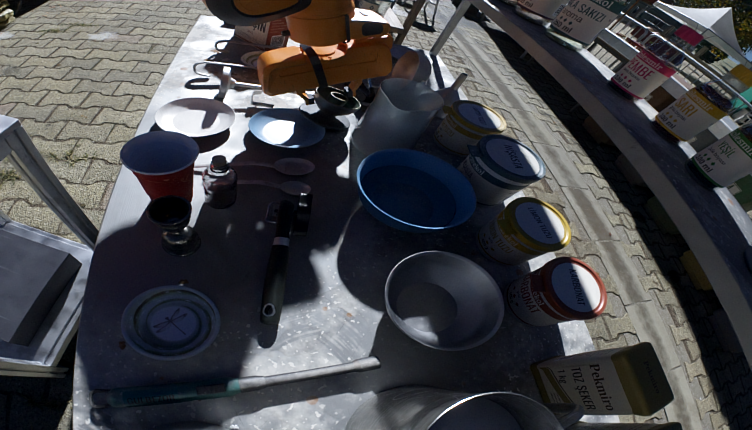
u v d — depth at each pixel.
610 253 1.882
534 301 0.417
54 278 0.747
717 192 0.273
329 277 0.419
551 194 2.030
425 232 0.458
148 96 1.534
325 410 0.321
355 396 0.339
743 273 0.197
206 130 0.498
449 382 0.378
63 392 0.743
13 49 1.445
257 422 0.293
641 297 1.739
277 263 0.378
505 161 0.505
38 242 0.769
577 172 2.316
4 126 0.382
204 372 0.308
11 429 0.614
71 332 0.765
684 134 0.284
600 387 0.318
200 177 0.448
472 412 0.270
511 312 0.459
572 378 0.353
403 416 0.258
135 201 0.396
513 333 0.447
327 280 0.416
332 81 0.506
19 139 0.423
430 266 0.444
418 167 0.534
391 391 0.336
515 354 0.427
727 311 0.191
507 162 0.505
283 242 0.395
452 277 0.451
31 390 0.708
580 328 0.486
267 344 0.347
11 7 1.684
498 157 0.506
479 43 3.485
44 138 1.209
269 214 0.447
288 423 0.302
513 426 0.272
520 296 0.441
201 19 0.717
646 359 0.304
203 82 0.570
